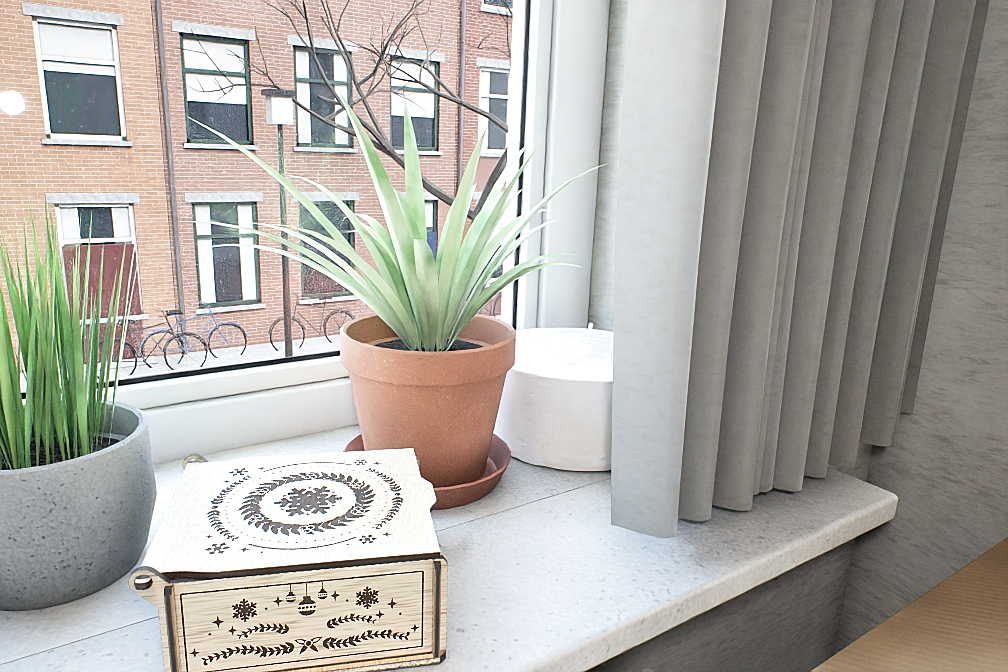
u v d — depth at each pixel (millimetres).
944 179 564
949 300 649
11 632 326
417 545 309
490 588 372
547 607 358
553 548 411
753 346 406
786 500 479
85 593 351
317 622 301
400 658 313
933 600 476
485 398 446
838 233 444
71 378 332
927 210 492
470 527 430
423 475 450
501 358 441
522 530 429
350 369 439
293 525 322
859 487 503
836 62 399
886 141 444
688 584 382
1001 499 632
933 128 478
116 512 349
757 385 411
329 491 355
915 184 490
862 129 425
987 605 455
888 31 410
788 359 443
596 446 502
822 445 473
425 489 360
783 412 450
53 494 325
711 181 369
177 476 480
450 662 317
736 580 398
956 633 425
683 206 352
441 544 411
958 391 651
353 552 302
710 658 642
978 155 616
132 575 277
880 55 413
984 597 467
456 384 423
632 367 382
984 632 421
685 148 345
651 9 339
